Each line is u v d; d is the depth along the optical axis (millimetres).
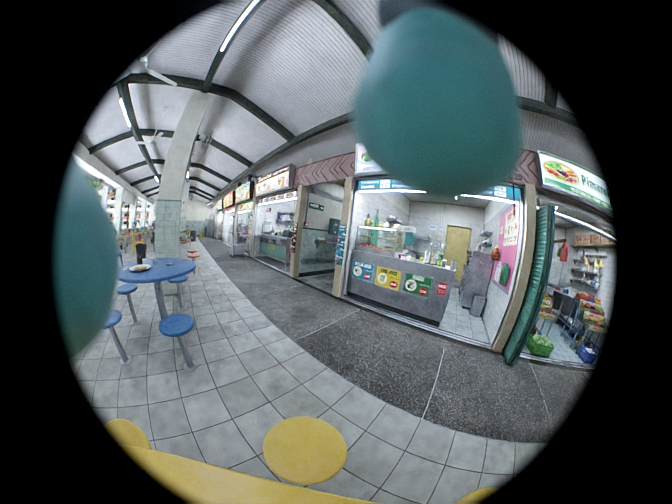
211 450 323
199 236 11998
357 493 241
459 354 1397
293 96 1942
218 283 2764
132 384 361
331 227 4449
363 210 3110
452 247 4604
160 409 371
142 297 1424
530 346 1098
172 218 1687
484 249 3406
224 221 9019
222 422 543
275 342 1524
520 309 1143
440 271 2048
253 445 467
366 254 2845
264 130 2988
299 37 761
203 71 933
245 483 73
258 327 1723
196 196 11607
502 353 1208
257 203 5467
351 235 2962
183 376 738
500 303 1586
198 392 677
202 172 6042
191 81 993
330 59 1138
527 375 682
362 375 1210
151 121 1442
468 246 4234
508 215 1656
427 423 661
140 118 1085
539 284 824
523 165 933
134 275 671
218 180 6824
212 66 778
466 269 3128
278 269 4499
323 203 4162
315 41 837
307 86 1700
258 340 1494
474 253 2620
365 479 329
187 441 293
